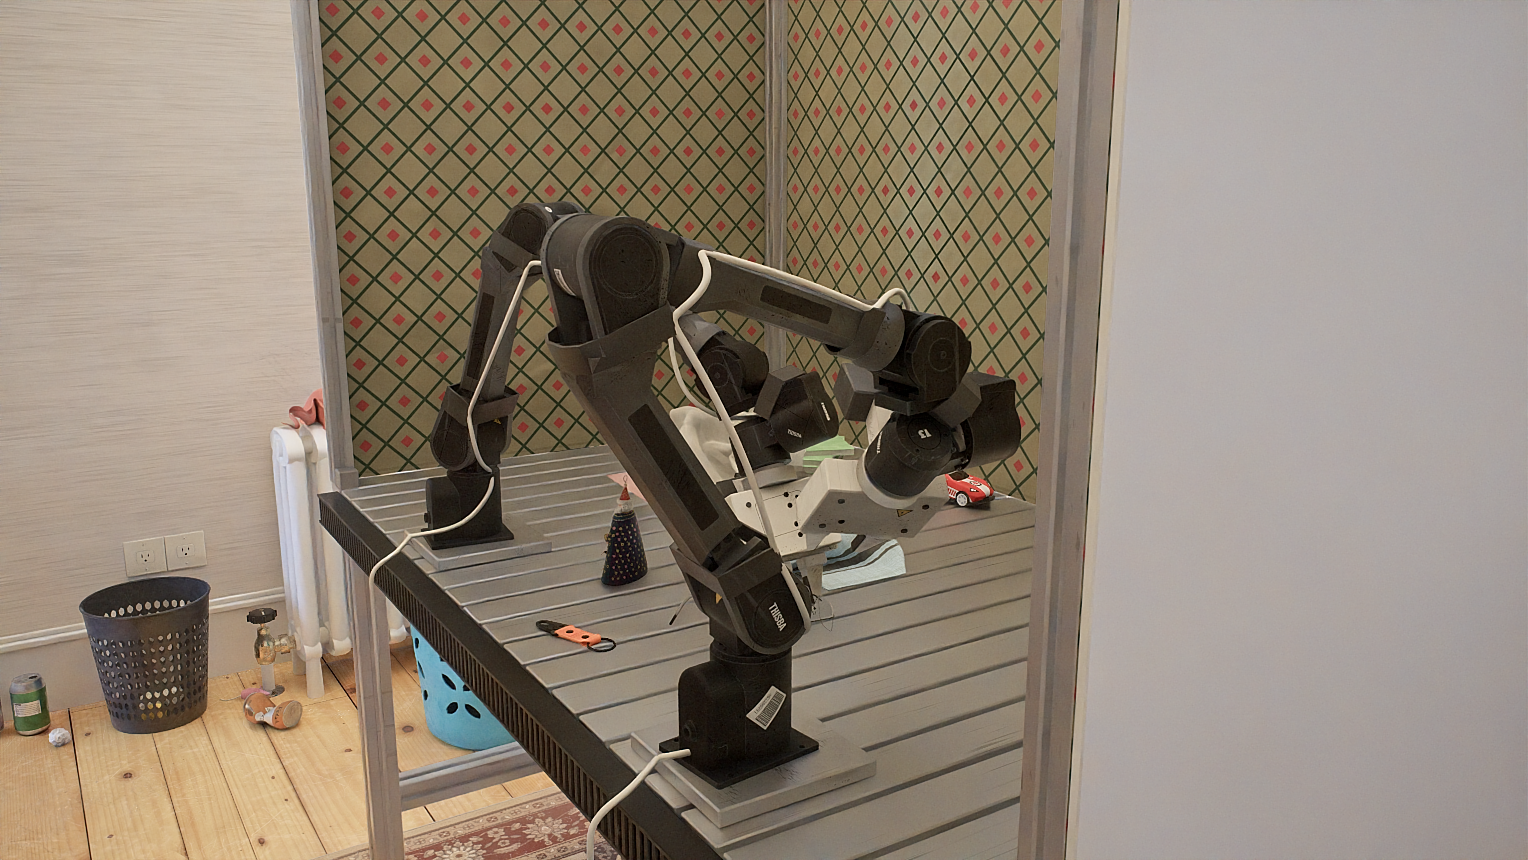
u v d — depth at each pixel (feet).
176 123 8.359
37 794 7.426
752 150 6.736
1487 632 2.249
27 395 8.167
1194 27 1.499
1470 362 2.027
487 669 3.631
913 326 2.929
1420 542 2.048
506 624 3.963
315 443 8.566
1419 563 2.060
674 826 2.757
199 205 8.535
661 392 6.708
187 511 8.871
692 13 6.378
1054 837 1.716
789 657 2.934
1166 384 1.600
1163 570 1.672
